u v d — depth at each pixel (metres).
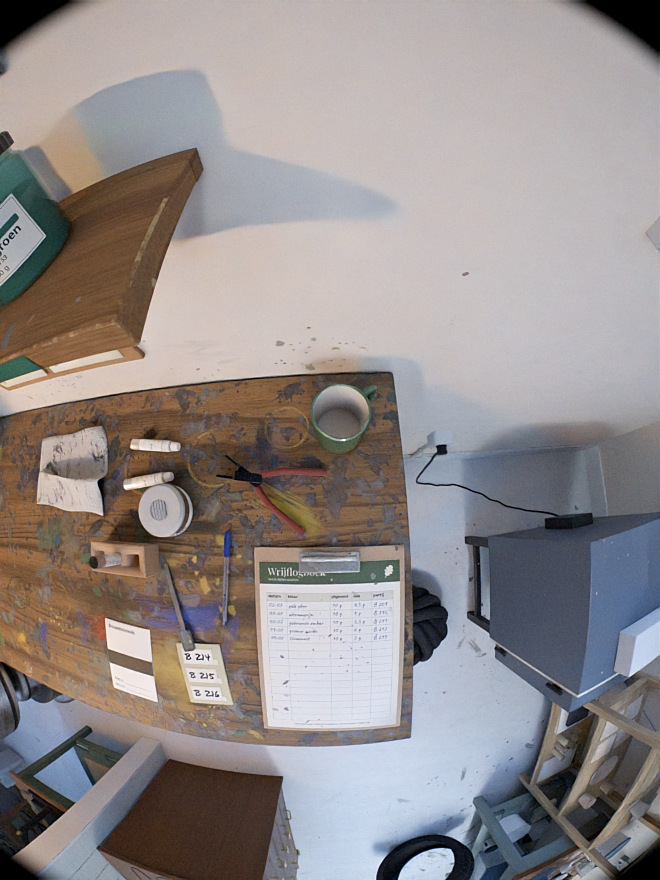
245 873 0.316
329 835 0.854
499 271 0.262
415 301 0.324
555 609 0.630
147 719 0.359
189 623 0.408
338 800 0.952
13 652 0.363
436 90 0.092
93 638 0.393
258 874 0.322
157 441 0.457
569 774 0.753
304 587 0.419
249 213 0.198
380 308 0.339
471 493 1.343
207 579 0.425
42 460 0.465
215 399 0.490
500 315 0.340
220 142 0.130
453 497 1.340
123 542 0.420
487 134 0.118
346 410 0.478
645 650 0.397
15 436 0.480
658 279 0.196
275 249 0.242
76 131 0.079
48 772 0.783
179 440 0.474
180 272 0.252
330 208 0.200
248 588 0.423
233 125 0.119
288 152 0.147
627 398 0.615
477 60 0.061
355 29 0.054
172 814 0.578
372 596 0.416
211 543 0.438
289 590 0.418
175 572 0.427
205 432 0.477
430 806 0.910
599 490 1.254
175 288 0.273
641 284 0.218
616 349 0.381
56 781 0.765
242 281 0.280
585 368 0.467
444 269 0.269
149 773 0.808
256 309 0.328
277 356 0.441
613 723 0.519
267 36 0.056
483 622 1.050
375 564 0.426
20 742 0.829
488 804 0.870
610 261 0.204
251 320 0.348
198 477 0.461
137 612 0.409
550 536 0.768
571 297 0.281
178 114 0.100
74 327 0.093
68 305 0.096
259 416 0.482
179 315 0.319
